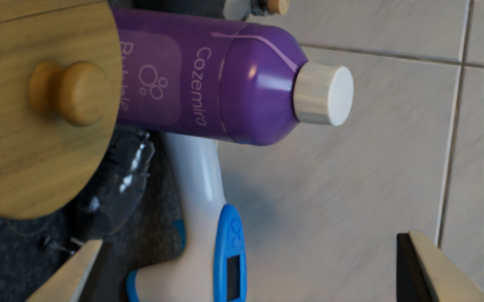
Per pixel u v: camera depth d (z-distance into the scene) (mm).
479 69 755
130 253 757
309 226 816
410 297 169
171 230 802
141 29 582
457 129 765
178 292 730
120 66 496
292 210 820
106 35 482
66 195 475
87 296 161
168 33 576
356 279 805
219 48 561
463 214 769
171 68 568
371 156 791
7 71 426
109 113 494
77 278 163
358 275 804
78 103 432
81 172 482
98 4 473
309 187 812
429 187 777
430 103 770
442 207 776
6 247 636
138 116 591
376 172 791
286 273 827
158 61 571
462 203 768
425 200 779
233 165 835
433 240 779
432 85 769
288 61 562
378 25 780
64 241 686
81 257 173
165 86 570
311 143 808
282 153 818
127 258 755
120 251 746
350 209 801
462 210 769
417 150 777
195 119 574
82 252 176
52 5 445
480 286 769
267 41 560
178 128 588
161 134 737
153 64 572
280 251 827
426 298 159
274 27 573
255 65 554
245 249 759
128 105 587
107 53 485
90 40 471
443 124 768
